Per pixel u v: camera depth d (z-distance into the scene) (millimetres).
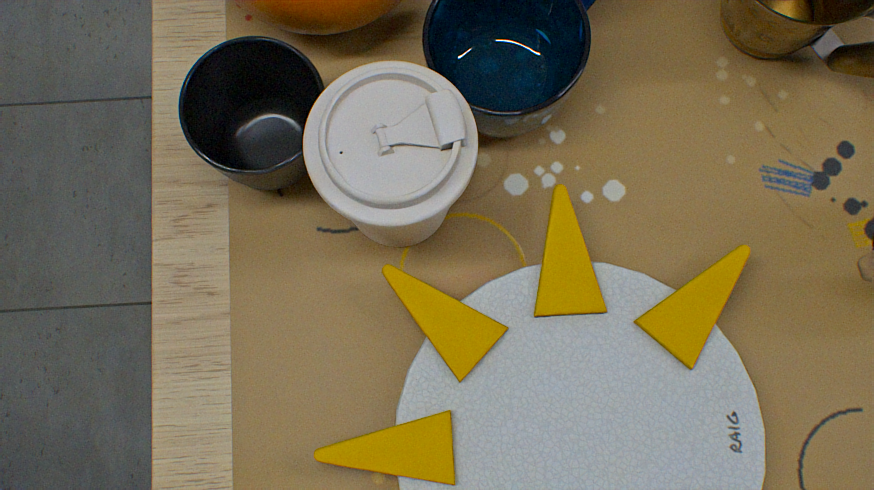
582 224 691
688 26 721
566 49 684
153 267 687
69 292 1476
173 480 658
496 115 626
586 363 642
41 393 1445
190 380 671
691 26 721
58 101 1537
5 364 1454
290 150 696
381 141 566
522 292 652
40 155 1519
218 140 679
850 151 701
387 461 622
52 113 1533
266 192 697
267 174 618
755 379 669
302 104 687
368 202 561
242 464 659
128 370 1452
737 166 699
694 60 715
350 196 566
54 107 1535
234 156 693
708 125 705
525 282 653
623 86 712
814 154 701
